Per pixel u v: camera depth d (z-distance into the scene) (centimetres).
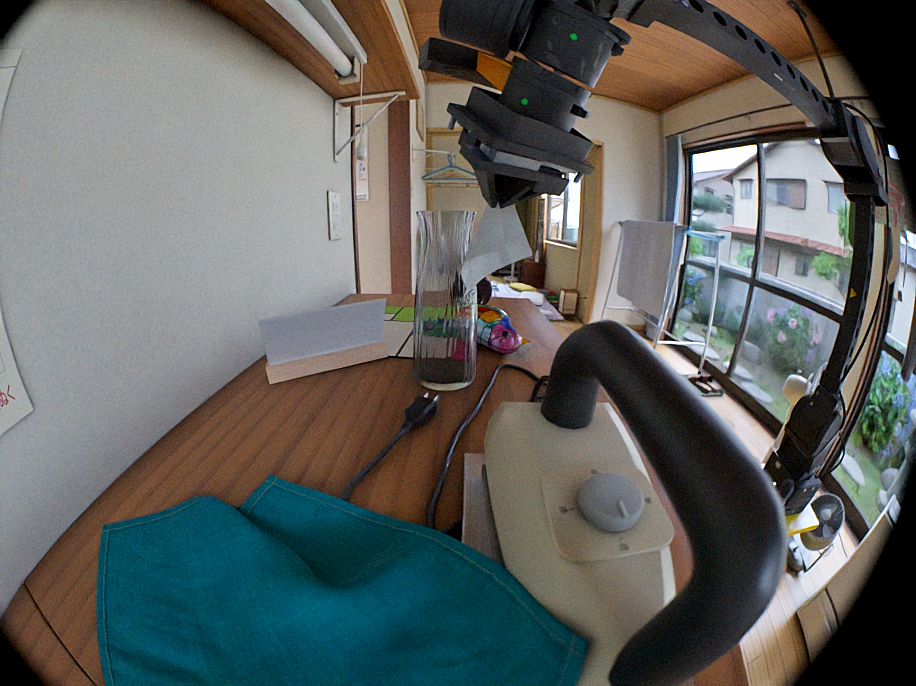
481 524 17.0
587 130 210.1
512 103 15.7
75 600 5.4
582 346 13.3
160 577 10.6
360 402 33.0
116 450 18.3
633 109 190.9
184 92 20.7
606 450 14.4
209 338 33.0
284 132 43.1
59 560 7.1
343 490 20.6
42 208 9.5
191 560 12.7
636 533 9.1
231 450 24.2
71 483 12.3
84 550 9.5
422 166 223.0
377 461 23.6
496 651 8.8
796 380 52.0
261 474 21.9
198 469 21.2
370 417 30.4
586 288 287.1
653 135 196.2
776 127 62.0
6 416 6.9
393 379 38.0
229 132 30.4
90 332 16.4
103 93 11.0
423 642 10.1
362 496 20.7
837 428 11.6
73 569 7.4
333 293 73.0
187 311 29.0
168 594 9.9
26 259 9.0
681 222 197.4
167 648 6.5
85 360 15.8
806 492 14.5
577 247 305.7
